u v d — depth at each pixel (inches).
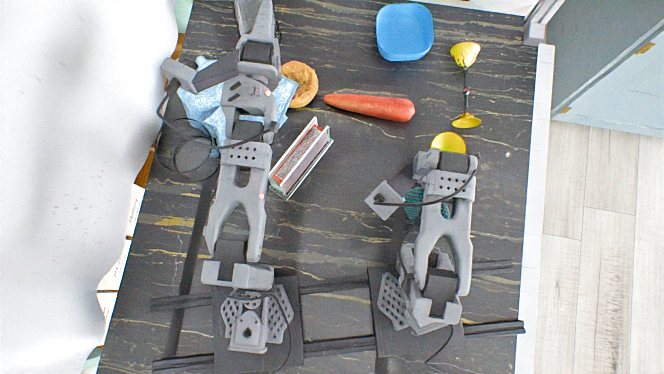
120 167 28.31
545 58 32.50
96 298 28.68
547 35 68.93
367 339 27.48
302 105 31.16
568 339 59.74
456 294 18.90
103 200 26.80
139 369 27.92
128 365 27.97
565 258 62.02
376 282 27.99
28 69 19.16
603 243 62.45
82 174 24.61
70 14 20.90
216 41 32.74
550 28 68.25
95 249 26.34
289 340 27.26
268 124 19.88
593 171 64.66
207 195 30.27
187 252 29.45
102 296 40.40
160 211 30.05
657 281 61.33
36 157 20.92
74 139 23.31
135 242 29.61
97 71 23.27
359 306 28.68
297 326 27.43
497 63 32.30
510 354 28.04
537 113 31.59
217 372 26.89
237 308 27.30
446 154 19.88
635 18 45.83
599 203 63.66
